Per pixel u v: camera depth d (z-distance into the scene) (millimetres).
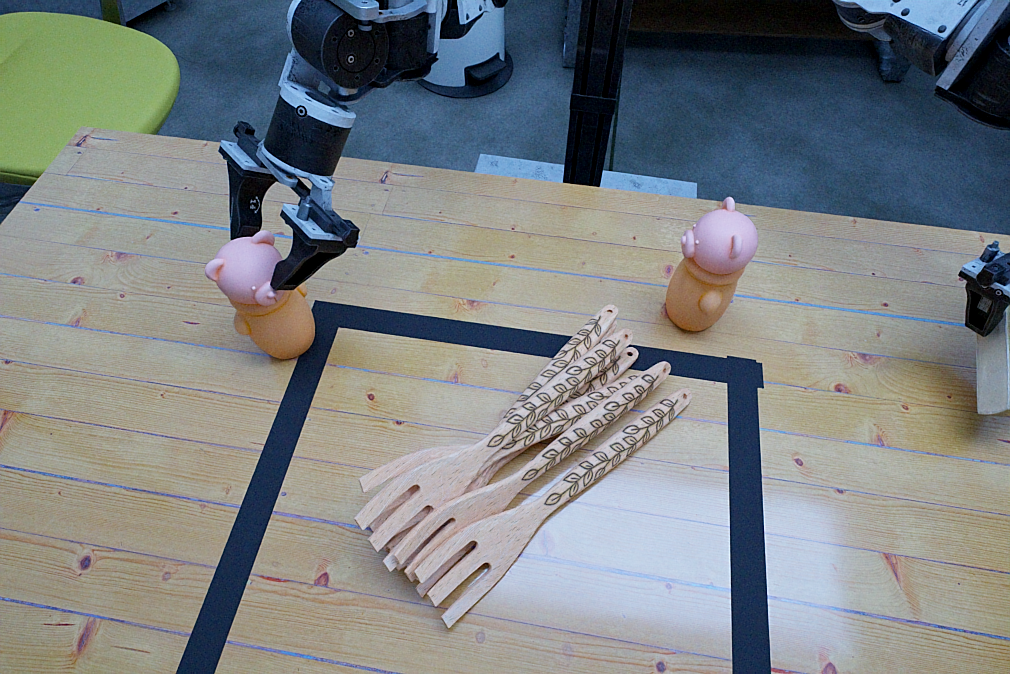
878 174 1875
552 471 537
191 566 493
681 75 2140
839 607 478
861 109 2042
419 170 741
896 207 1800
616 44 750
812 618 474
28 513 516
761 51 2218
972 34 447
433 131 1977
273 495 524
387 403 572
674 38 2261
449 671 454
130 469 537
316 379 585
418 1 442
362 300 636
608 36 735
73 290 642
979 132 1981
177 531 508
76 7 2054
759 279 653
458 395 577
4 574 490
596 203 712
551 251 673
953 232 689
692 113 2029
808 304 635
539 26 2300
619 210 706
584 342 556
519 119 2010
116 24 1353
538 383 541
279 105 441
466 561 474
